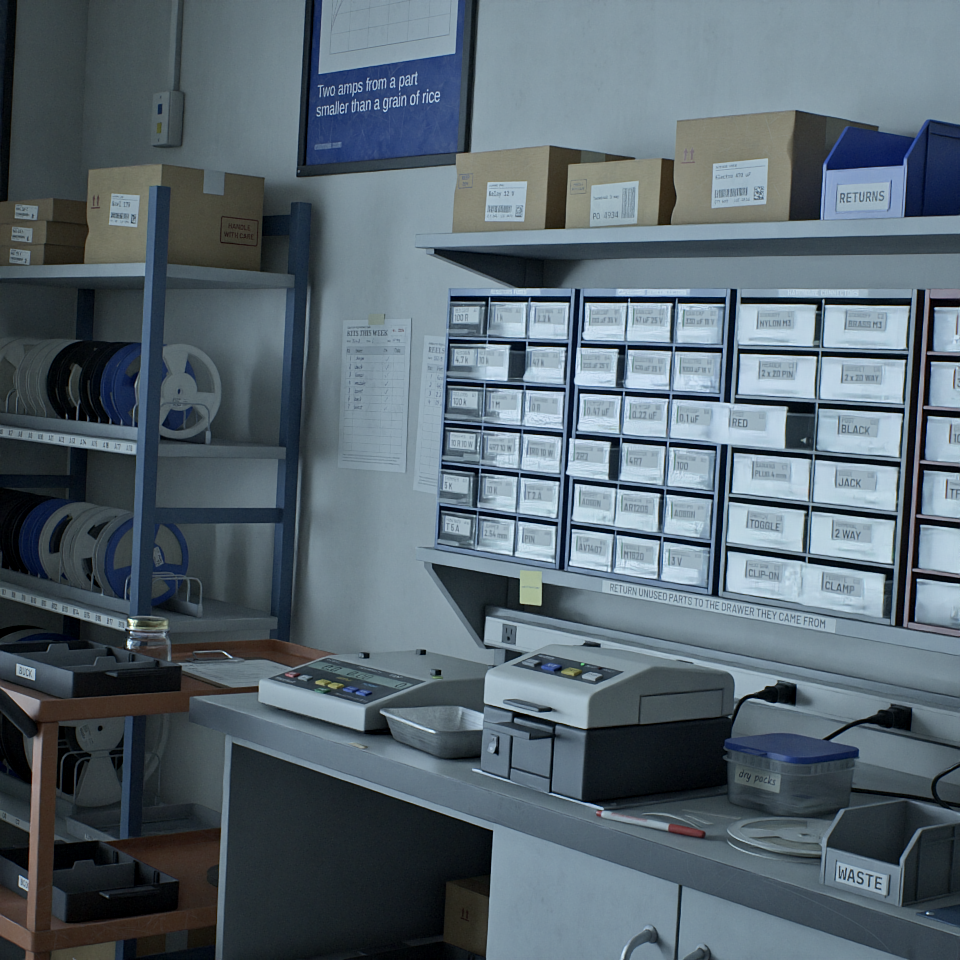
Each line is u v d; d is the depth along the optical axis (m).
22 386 4.053
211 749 4.110
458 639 3.465
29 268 3.991
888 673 2.718
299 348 3.806
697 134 2.705
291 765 3.047
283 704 2.858
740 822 2.258
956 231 2.314
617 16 3.157
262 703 2.906
